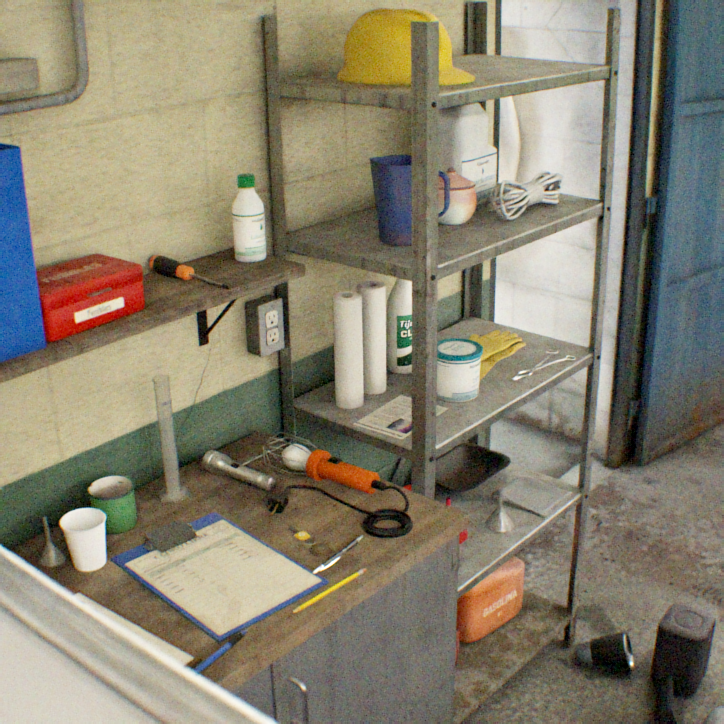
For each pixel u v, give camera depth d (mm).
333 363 2360
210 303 1748
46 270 1639
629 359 3654
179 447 2048
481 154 2265
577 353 2477
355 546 1771
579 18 3463
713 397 4084
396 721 1897
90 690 956
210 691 800
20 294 1477
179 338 1978
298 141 2094
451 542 1882
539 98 3676
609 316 3677
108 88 1706
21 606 904
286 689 1599
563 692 2657
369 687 1790
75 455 1848
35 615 891
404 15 1886
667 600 3026
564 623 2768
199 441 2088
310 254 2044
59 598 917
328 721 1716
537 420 4147
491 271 2789
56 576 1686
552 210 2270
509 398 2240
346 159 2222
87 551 1681
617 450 3789
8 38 1535
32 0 1548
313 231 2126
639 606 3004
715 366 4019
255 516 1869
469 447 2809
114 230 1794
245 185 1876
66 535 1676
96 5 1643
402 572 1739
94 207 1749
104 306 1612
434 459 2027
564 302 3885
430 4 2309
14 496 1762
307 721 1602
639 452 3803
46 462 1800
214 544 1773
